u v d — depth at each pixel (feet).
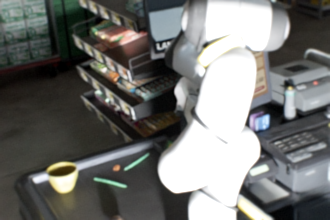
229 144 4.212
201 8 3.683
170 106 7.441
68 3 17.444
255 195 5.820
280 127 6.387
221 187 4.349
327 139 6.169
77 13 17.670
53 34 17.508
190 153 4.020
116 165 6.602
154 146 6.981
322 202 6.112
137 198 5.979
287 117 6.611
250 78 3.689
